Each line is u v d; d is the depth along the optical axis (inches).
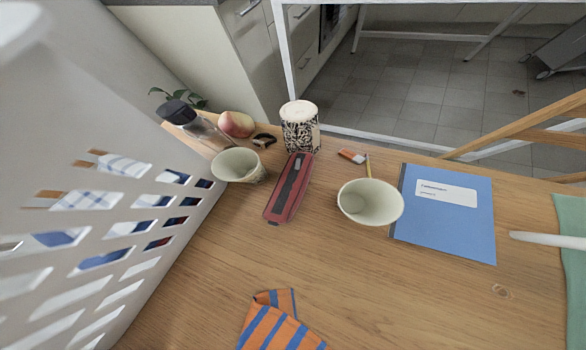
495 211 9.55
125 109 4.67
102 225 5.09
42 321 4.77
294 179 9.72
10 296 3.88
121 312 7.74
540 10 50.95
